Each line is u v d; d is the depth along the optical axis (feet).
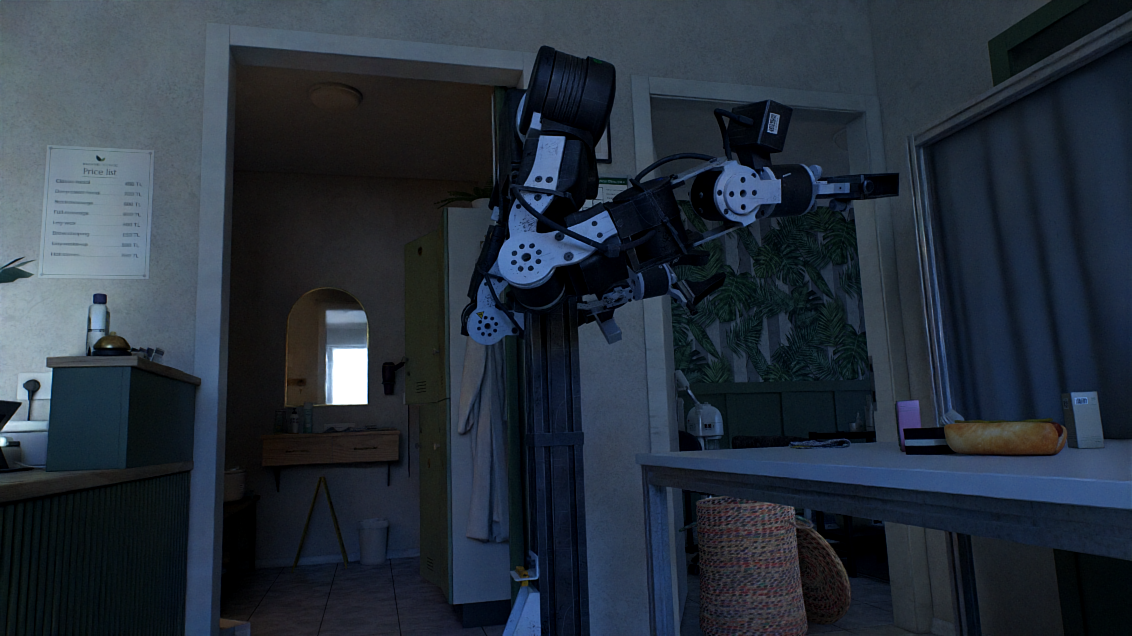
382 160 16.639
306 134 15.071
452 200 11.751
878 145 10.125
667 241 2.501
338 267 17.118
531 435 3.048
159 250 7.723
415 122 14.691
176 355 7.611
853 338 20.202
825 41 10.219
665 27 9.627
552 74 2.655
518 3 9.163
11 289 7.335
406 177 17.787
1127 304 4.945
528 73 9.010
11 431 6.668
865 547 15.362
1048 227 5.534
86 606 4.723
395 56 8.629
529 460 3.151
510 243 2.485
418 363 12.383
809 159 17.592
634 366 8.816
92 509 4.855
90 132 7.732
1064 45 6.963
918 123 9.524
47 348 7.334
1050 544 2.267
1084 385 5.281
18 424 6.682
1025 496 2.315
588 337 8.730
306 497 16.205
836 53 10.234
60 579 4.329
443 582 10.948
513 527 8.754
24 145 7.559
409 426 16.969
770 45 9.986
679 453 5.342
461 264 10.981
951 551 6.144
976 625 6.000
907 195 9.718
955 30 8.921
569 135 2.655
